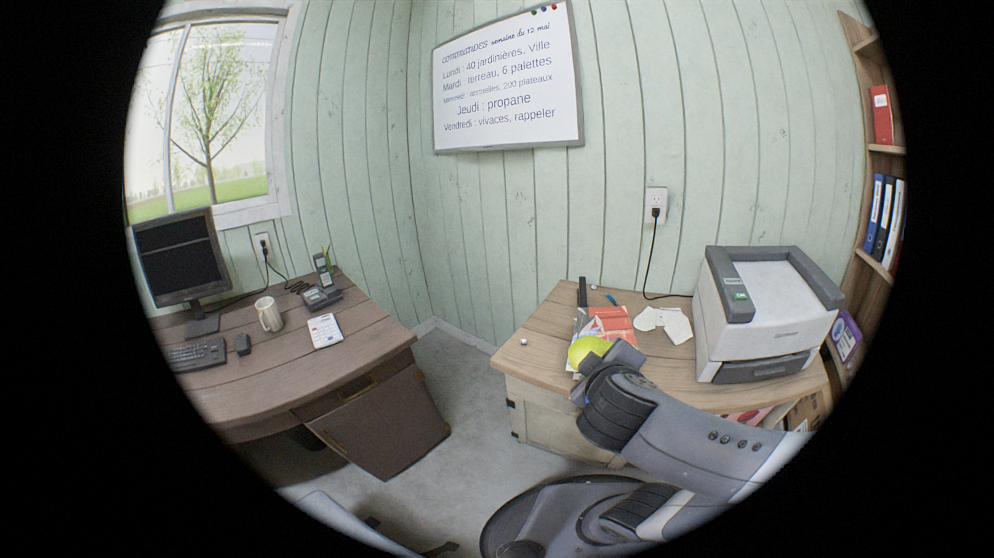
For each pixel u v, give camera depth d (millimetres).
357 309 636
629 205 768
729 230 580
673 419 89
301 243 813
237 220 528
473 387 990
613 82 737
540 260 985
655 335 517
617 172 778
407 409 505
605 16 702
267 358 278
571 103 819
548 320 670
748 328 254
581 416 143
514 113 946
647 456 72
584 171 840
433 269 1406
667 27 597
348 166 1046
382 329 561
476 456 547
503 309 1141
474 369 1132
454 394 929
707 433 59
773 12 336
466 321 1325
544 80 858
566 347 543
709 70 553
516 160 982
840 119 237
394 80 1242
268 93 658
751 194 527
